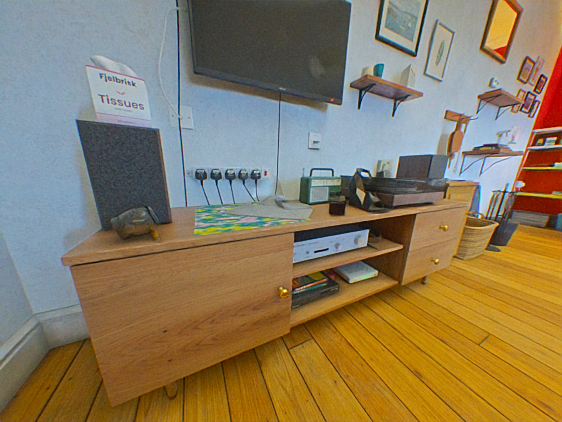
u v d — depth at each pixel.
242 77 0.746
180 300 0.467
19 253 0.655
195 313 0.493
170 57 0.706
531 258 1.614
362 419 0.551
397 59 1.194
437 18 1.261
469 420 0.555
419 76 1.318
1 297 0.604
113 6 0.614
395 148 1.389
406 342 0.800
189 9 0.629
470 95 1.656
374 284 0.940
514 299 1.088
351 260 0.774
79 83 0.621
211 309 0.511
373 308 0.991
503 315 0.964
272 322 0.622
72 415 0.548
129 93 0.474
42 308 0.717
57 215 0.674
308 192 0.856
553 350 0.781
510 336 0.842
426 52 1.292
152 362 0.473
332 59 0.898
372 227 1.076
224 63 0.708
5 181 0.602
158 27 0.673
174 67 0.718
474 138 1.872
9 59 0.551
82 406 0.569
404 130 1.385
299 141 1.027
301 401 0.590
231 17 0.684
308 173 1.103
